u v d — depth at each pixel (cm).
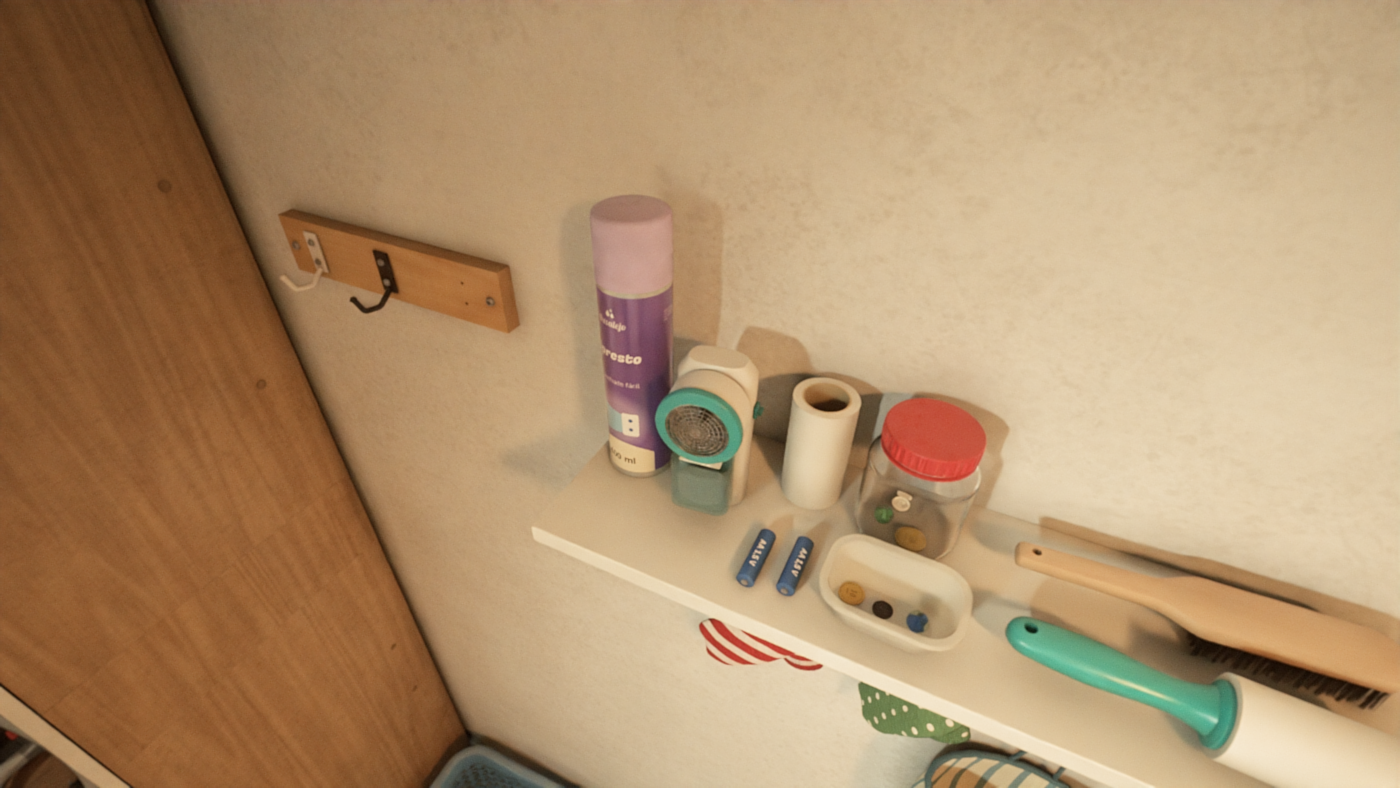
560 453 77.4
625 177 52.0
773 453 59.3
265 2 58.4
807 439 49.7
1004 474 51.8
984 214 41.6
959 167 40.7
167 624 84.0
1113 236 39.0
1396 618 44.0
